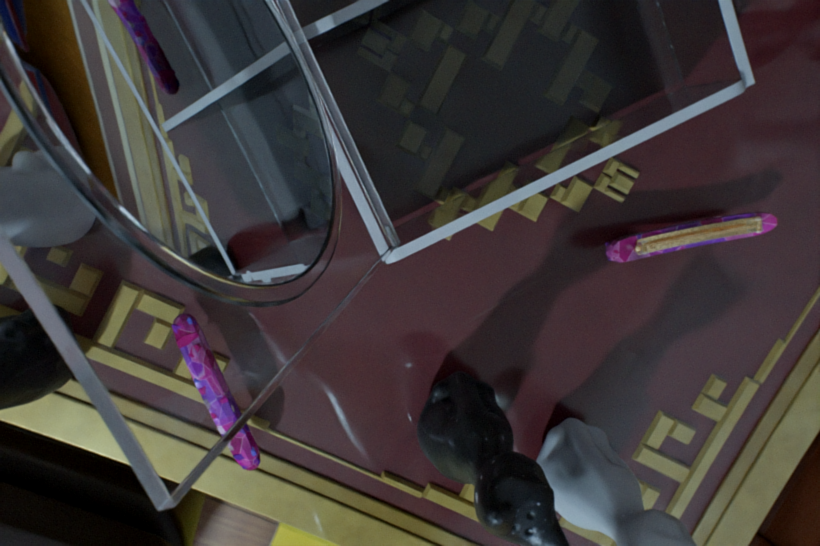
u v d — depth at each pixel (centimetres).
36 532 56.3
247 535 102.9
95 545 57.6
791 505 88.7
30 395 30.6
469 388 35.6
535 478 28.2
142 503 64.1
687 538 30.3
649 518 30.4
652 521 30.3
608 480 33.7
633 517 31.1
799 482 89.1
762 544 88.8
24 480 62.2
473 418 32.6
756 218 36.4
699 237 36.1
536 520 27.7
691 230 36.6
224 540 102.6
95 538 57.9
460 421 33.0
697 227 36.6
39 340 30.9
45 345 31.0
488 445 31.4
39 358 30.5
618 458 36.1
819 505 85.7
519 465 28.6
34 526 56.5
